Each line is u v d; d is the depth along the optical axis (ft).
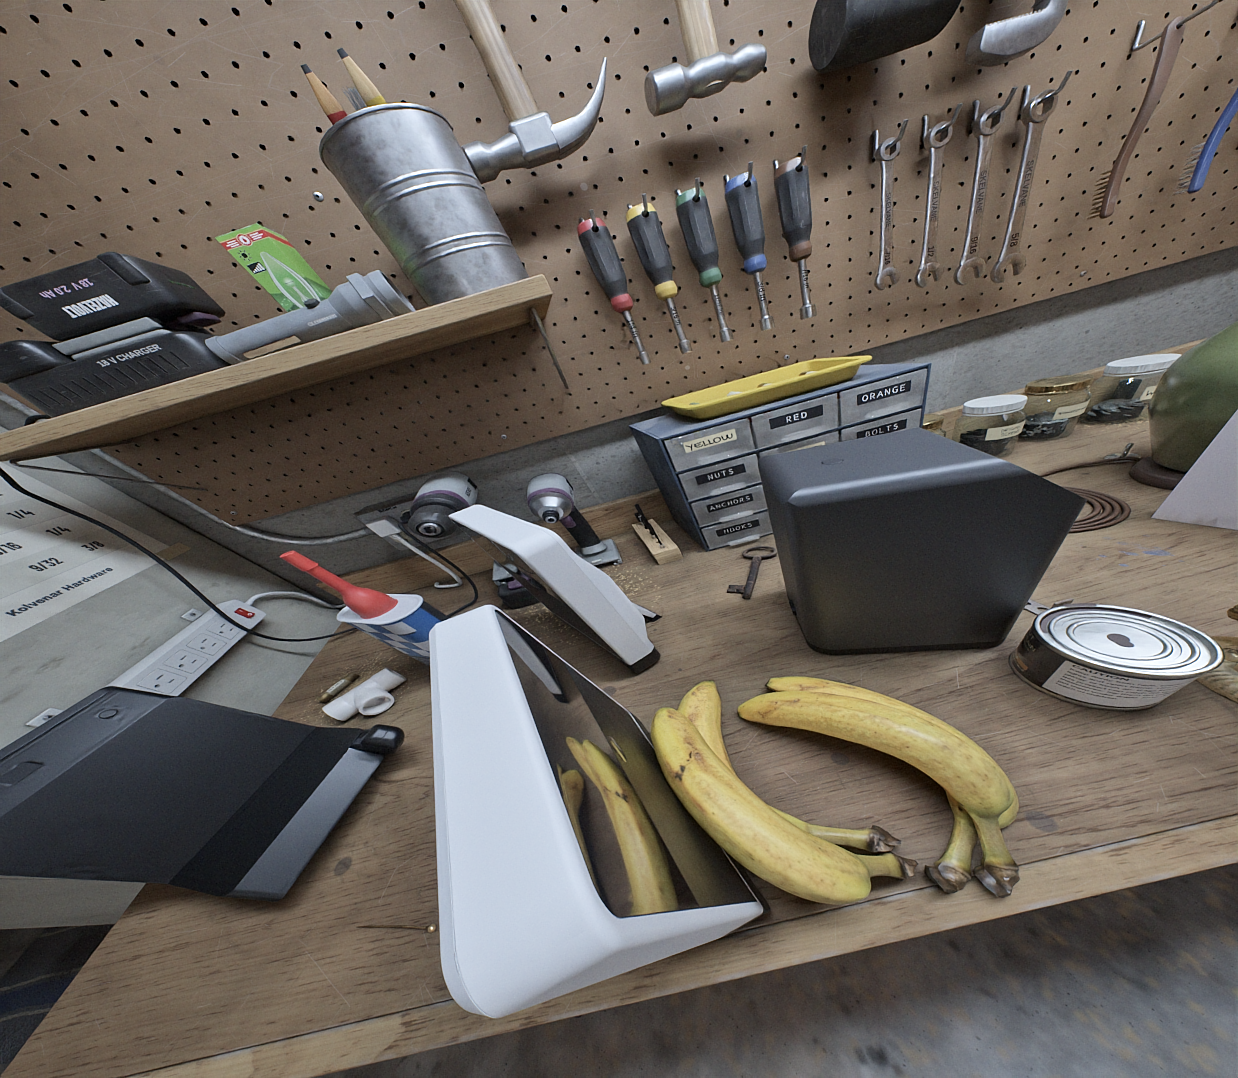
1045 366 2.080
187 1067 0.723
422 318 1.042
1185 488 1.221
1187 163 1.431
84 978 0.902
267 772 1.129
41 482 1.484
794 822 0.745
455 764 0.377
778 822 0.642
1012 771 0.803
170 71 0.972
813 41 1.062
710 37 0.997
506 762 0.365
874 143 1.278
